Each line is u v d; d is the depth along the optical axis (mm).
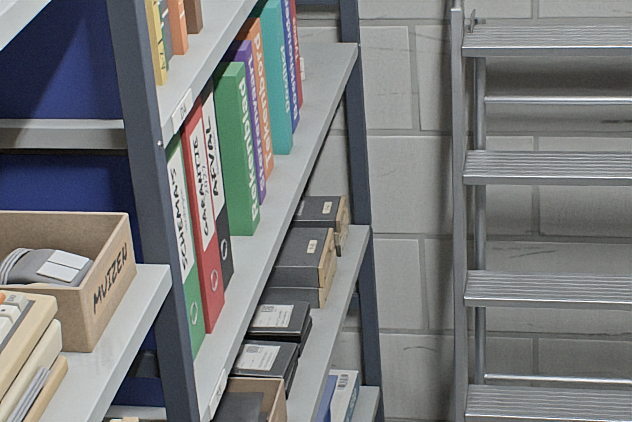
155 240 1469
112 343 1349
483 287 2621
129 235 1439
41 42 1444
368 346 2931
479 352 2743
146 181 1438
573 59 2619
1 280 1415
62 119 1480
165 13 1587
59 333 1288
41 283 1391
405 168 2781
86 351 1336
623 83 2624
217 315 1793
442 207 2806
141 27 1370
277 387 2217
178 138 1633
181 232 1650
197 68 1581
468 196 2785
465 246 2624
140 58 1376
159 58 1529
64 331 1329
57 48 1443
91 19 1422
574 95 2651
